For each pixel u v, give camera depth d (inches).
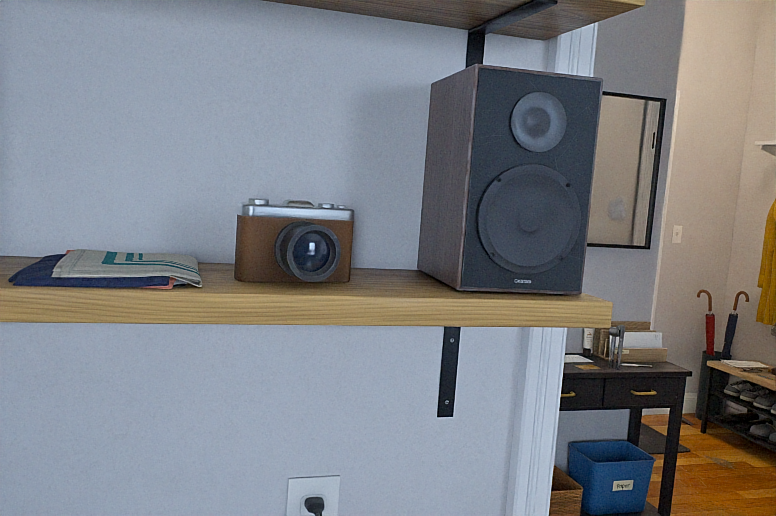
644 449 157.64
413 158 36.33
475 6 31.42
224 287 27.14
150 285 25.51
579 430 116.41
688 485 140.16
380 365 37.19
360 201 35.80
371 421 37.43
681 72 175.20
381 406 37.49
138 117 32.32
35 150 31.26
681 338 185.04
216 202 33.77
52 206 31.74
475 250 29.81
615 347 109.78
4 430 32.30
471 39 36.26
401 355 37.47
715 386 180.37
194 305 25.58
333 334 36.25
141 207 32.83
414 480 38.58
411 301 27.98
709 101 178.59
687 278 183.27
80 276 25.23
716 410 180.88
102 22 31.41
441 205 32.65
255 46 33.41
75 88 31.42
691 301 184.52
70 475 33.37
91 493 33.75
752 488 140.98
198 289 26.28
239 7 32.99
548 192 30.08
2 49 30.42
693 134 178.42
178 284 26.80
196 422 34.78
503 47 37.00
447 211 31.70
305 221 29.16
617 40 109.66
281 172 34.48
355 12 34.21
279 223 29.00
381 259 36.50
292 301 26.60
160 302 25.23
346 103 34.99
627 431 119.19
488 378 39.12
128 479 34.17
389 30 35.16
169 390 34.21
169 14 32.16
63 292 24.27
